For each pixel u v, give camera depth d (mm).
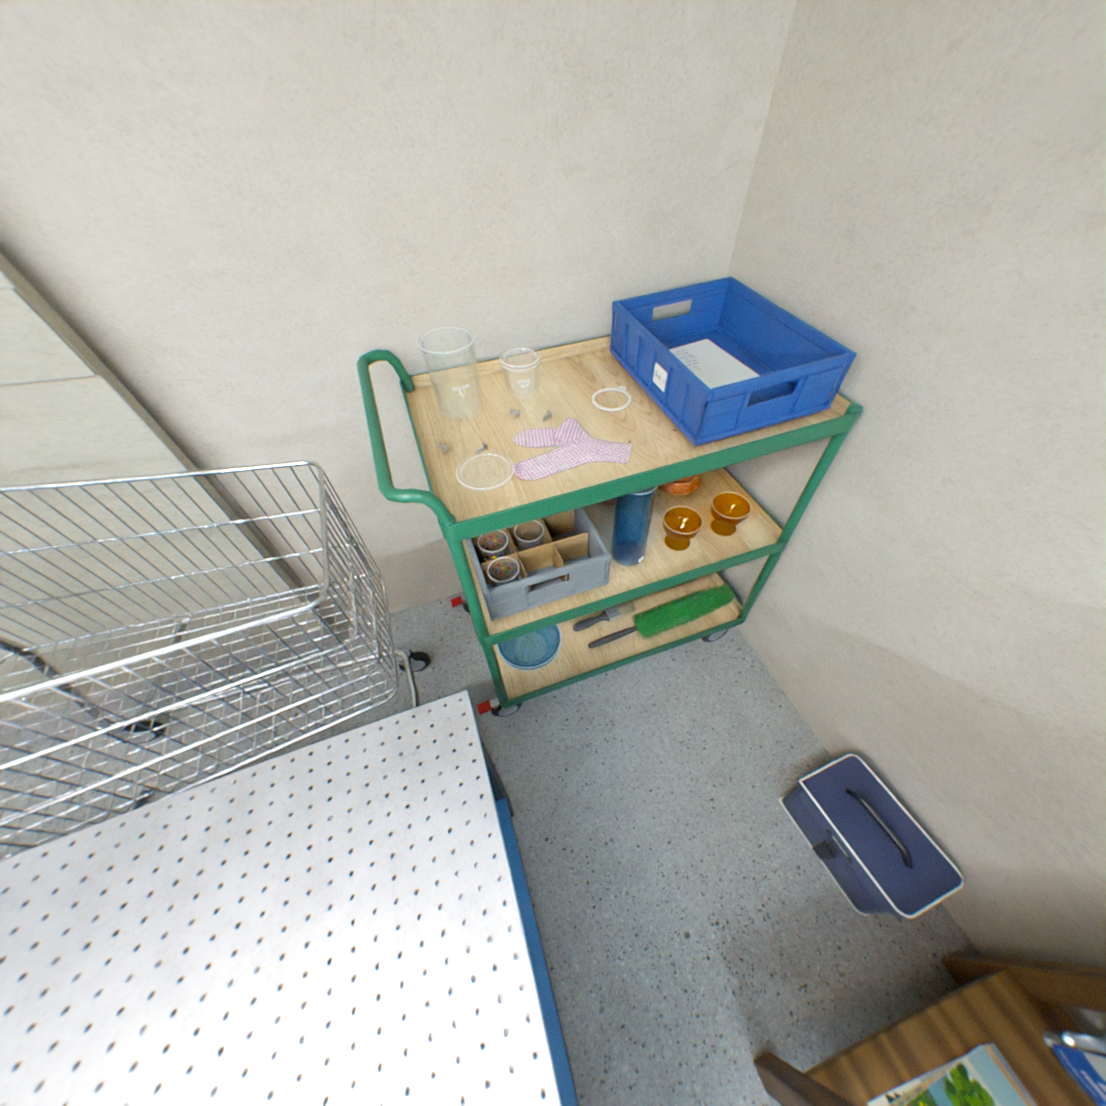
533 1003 528
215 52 709
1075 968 851
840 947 1104
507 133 860
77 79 696
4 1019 554
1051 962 898
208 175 782
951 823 1051
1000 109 672
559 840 1239
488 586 1124
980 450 777
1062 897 896
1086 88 607
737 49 902
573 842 1236
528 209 949
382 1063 517
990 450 765
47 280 815
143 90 714
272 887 603
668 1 827
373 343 1026
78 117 716
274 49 721
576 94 858
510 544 1154
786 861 1202
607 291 1121
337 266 910
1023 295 686
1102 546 683
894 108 779
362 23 730
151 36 688
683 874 1188
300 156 797
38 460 927
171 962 567
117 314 866
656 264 1117
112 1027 541
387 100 786
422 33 753
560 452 881
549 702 1478
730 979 1072
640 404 981
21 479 943
